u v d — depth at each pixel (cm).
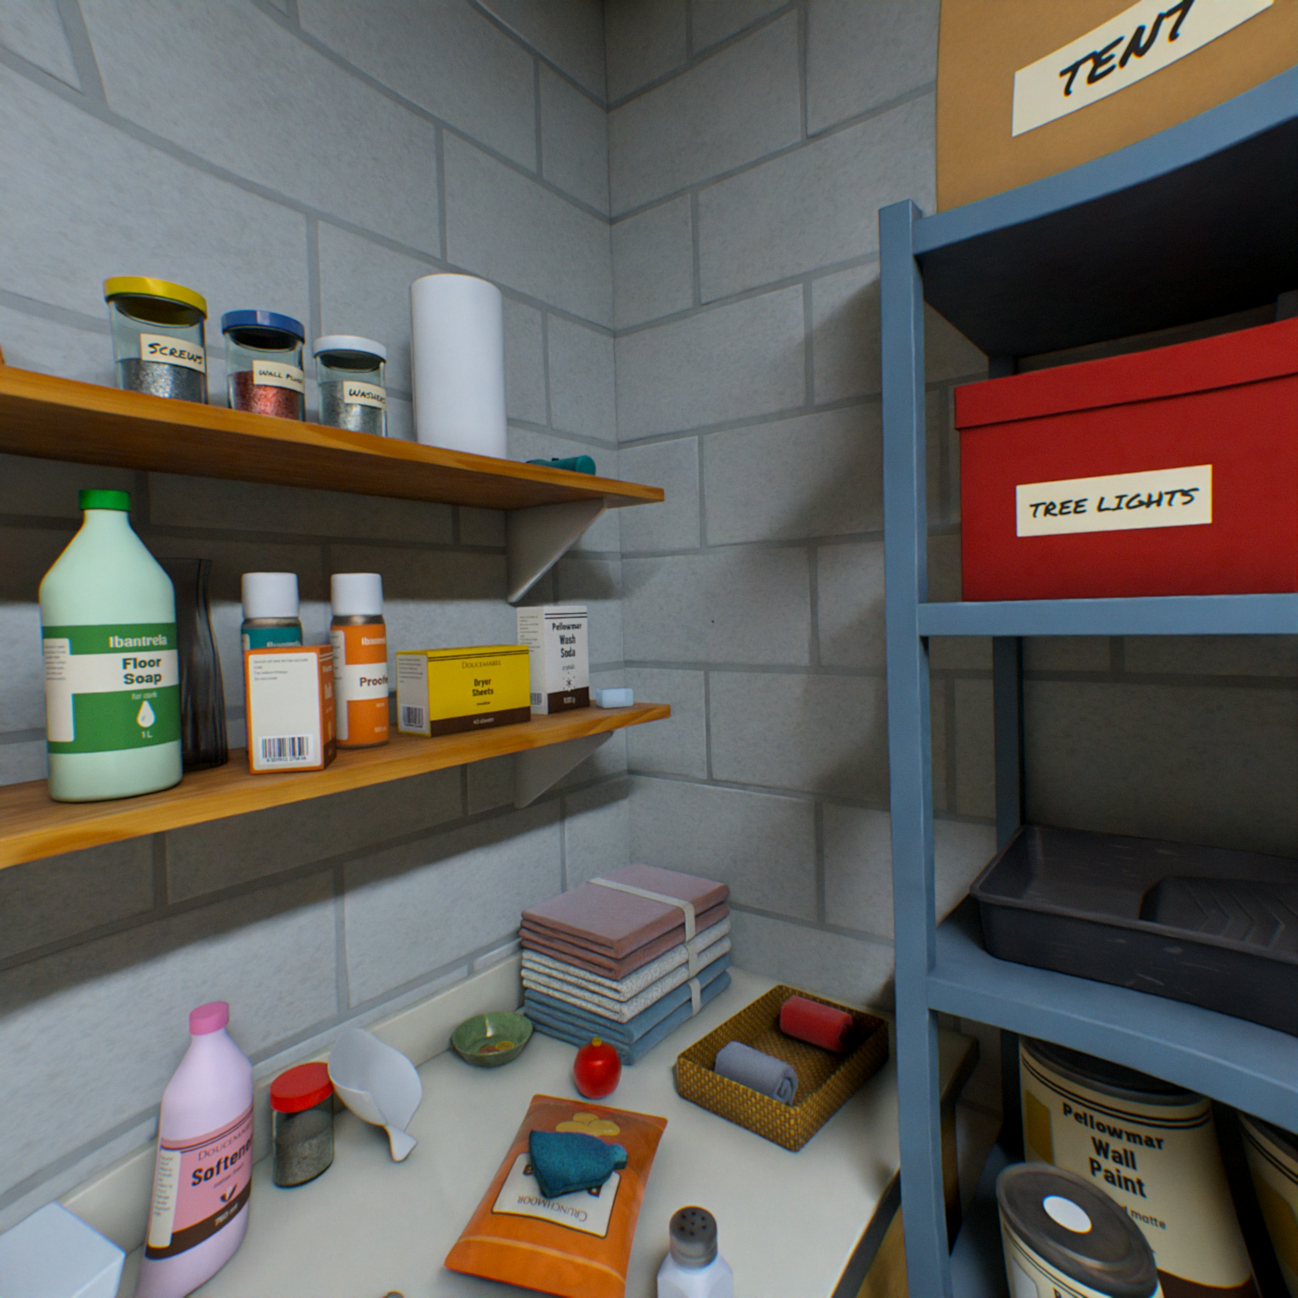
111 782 63.6
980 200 66.5
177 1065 84.3
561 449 131.0
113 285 68.2
